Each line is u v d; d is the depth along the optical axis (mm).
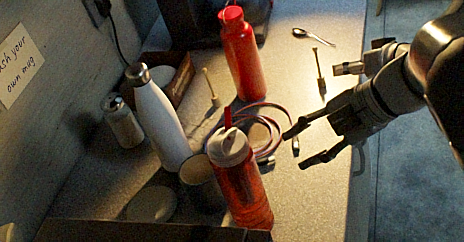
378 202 2026
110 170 1175
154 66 1393
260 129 1154
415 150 2165
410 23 2779
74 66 1227
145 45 1520
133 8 1488
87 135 1270
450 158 2097
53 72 1157
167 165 1099
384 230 1934
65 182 1182
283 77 1268
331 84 1209
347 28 1349
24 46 1071
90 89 1285
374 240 1914
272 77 1278
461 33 411
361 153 1221
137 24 1508
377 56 979
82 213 1101
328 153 770
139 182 1127
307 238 930
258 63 1174
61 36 1185
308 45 1337
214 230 727
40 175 1112
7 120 1027
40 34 1120
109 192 1126
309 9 1454
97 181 1159
